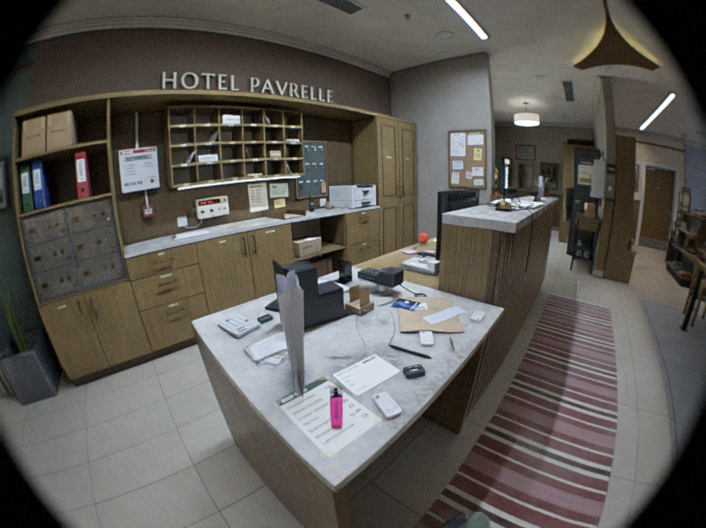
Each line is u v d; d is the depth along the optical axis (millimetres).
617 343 1617
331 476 408
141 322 1703
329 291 943
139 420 1238
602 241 2886
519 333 2048
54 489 555
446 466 1039
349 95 3227
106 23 1166
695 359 1003
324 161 3142
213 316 1019
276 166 2645
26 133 865
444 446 1155
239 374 692
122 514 643
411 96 3513
